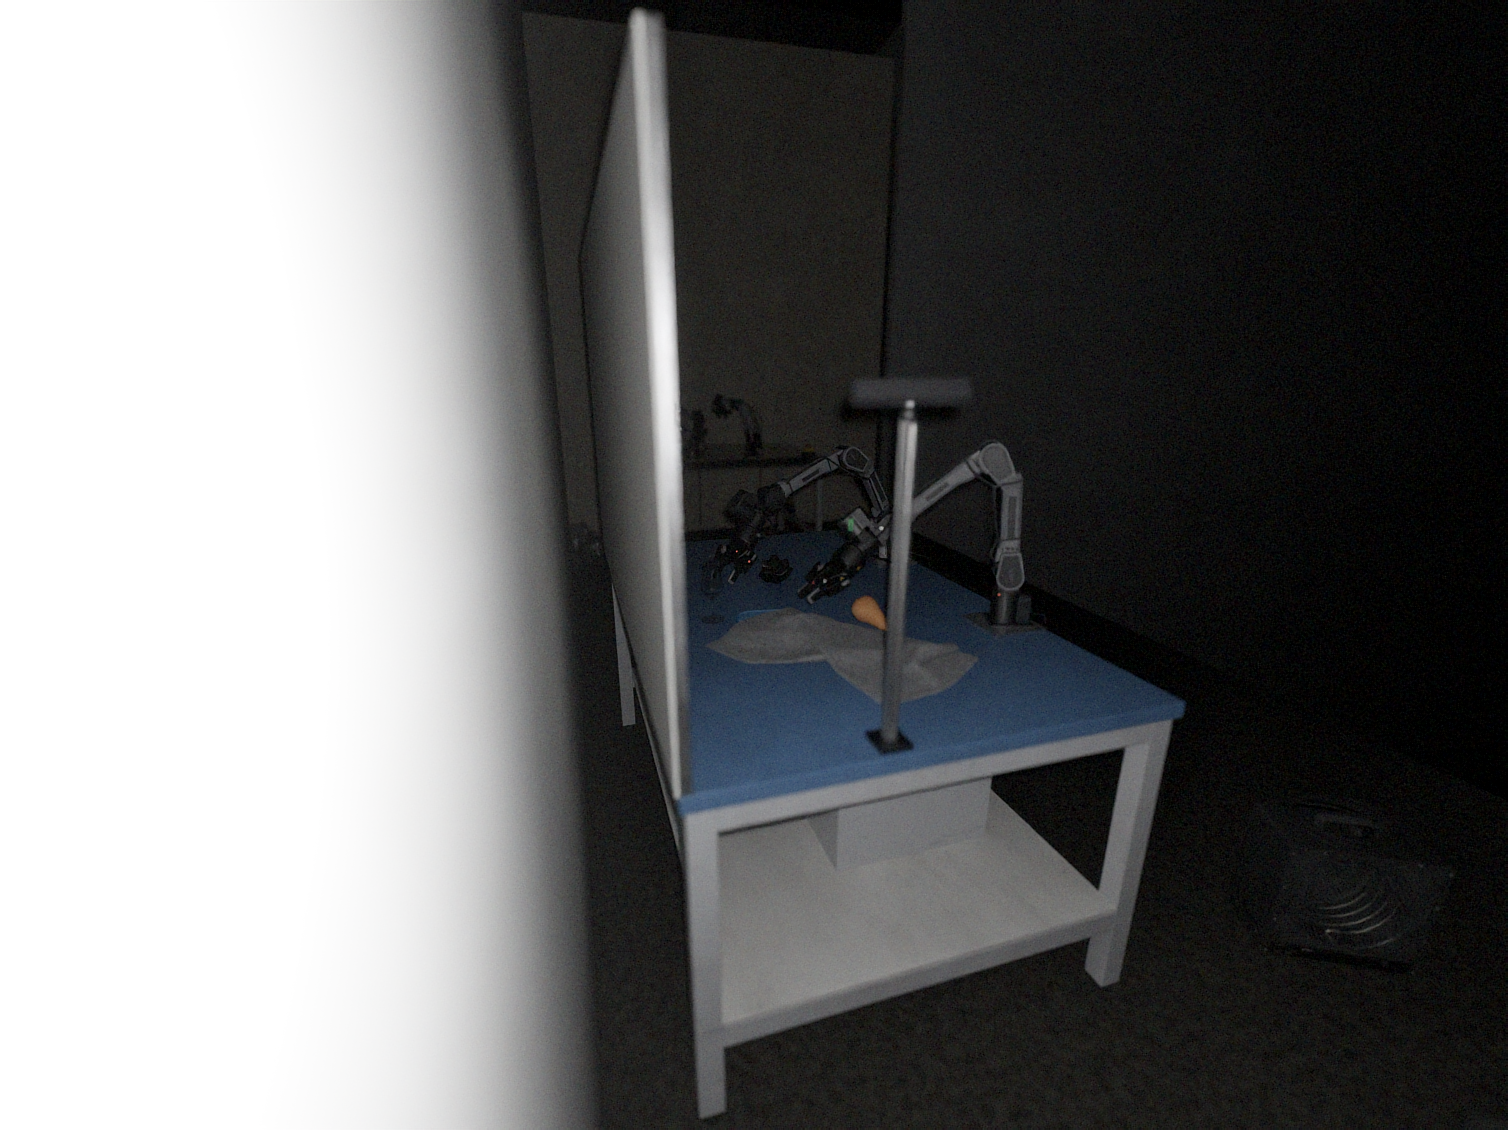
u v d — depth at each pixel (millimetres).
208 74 116
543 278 2472
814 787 1003
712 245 4947
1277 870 1452
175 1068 85
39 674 69
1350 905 1512
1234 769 2177
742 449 4757
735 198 4897
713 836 986
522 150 1525
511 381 679
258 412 123
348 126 195
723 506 5556
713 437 5365
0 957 62
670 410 781
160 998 83
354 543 169
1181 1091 1209
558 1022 580
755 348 5252
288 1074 113
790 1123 1163
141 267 92
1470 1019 1337
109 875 77
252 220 128
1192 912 1606
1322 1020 1338
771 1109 1186
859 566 1554
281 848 117
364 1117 143
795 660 1357
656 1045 1301
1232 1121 1160
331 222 173
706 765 1016
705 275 4994
